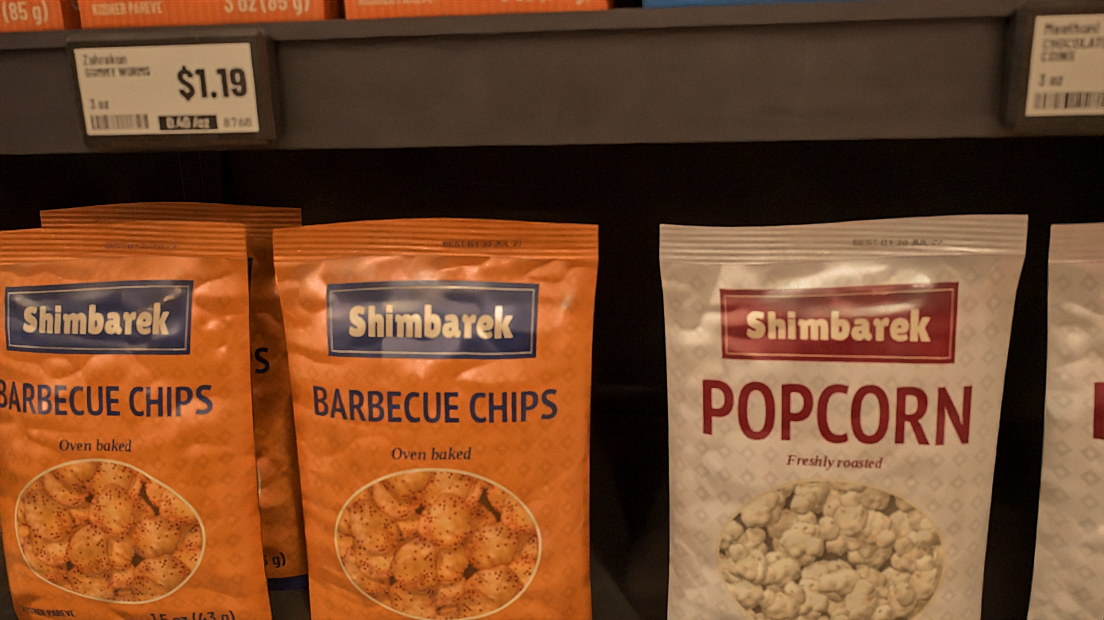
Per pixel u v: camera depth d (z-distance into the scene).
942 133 0.276
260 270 0.416
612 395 0.664
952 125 0.275
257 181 0.654
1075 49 0.259
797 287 0.343
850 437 0.338
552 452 0.360
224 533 0.383
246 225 0.416
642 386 0.659
